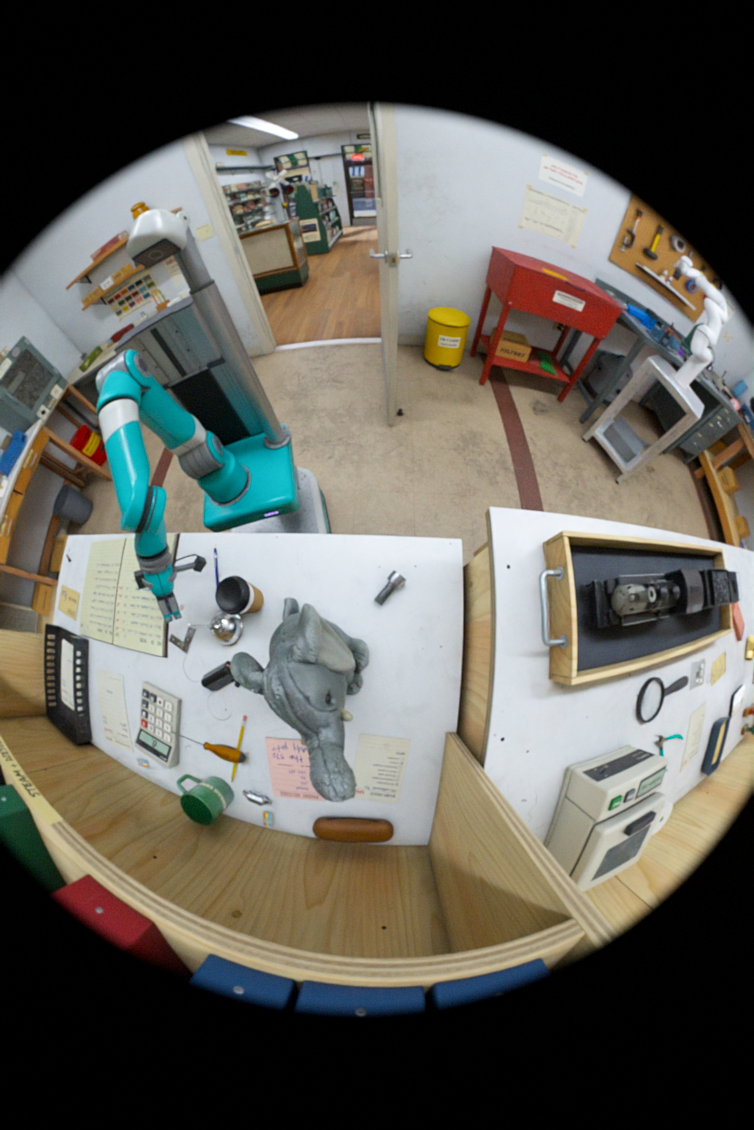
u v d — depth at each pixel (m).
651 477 1.296
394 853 0.333
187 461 0.538
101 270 0.575
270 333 1.667
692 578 0.198
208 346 0.445
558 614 0.296
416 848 0.344
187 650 0.489
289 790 0.401
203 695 0.467
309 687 0.266
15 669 0.336
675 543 0.268
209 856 0.249
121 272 0.643
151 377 0.323
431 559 0.505
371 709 0.444
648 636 0.270
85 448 1.458
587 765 0.232
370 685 0.456
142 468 0.292
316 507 1.118
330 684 0.289
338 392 1.602
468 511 1.325
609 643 0.279
